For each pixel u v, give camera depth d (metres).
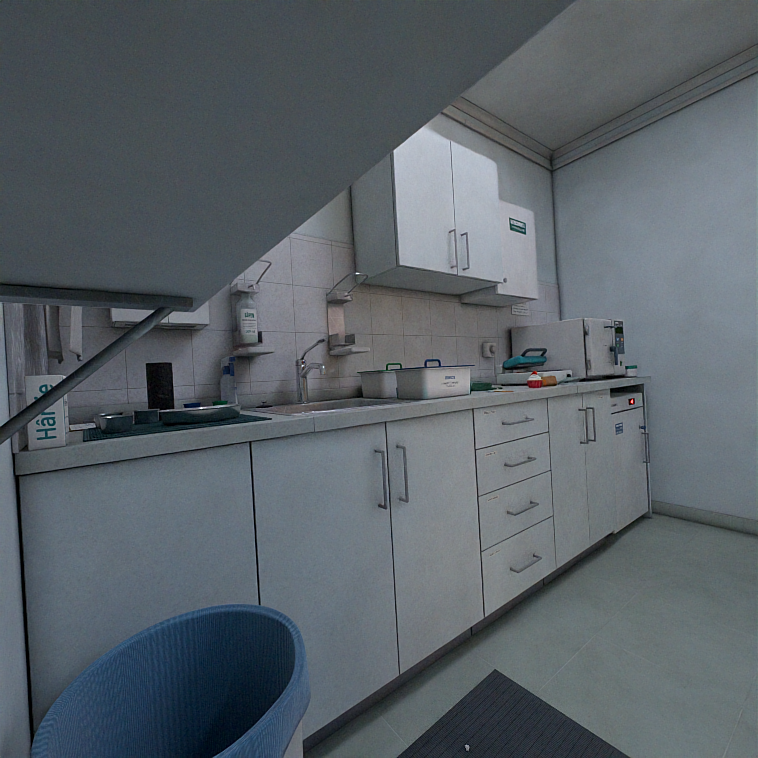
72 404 1.157
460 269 1.758
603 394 2.004
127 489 0.742
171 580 0.783
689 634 1.373
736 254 2.116
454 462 1.302
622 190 2.549
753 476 2.103
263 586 0.896
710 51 2.017
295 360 1.517
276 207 0.162
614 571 1.816
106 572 0.718
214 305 1.412
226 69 0.090
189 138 0.114
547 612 1.541
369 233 1.687
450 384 1.443
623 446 2.200
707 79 2.175
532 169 2.766
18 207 0.150
